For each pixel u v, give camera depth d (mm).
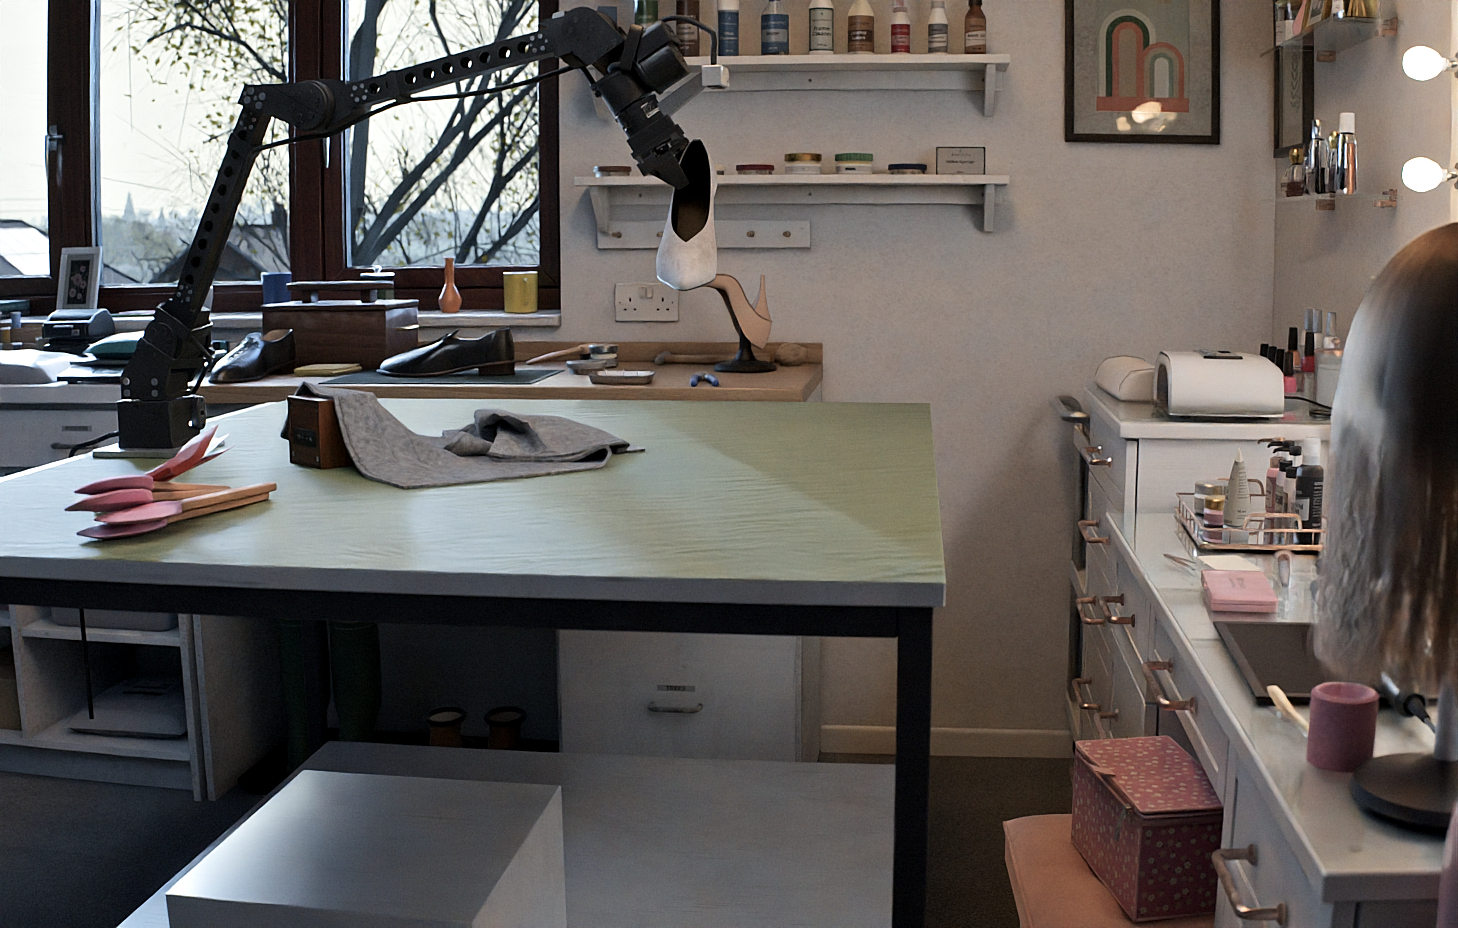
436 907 1616
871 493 1780
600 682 3032
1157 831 1601
